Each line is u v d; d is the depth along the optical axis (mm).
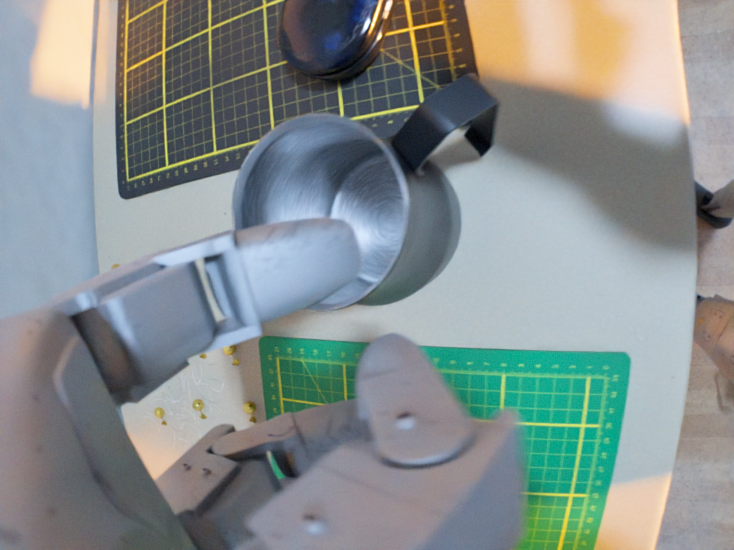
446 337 258
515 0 213
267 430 122
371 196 262
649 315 212
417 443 59
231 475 107
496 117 168
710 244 810
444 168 245
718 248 803
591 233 220
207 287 318
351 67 235
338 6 218
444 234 200
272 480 121
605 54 200
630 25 192
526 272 236
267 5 266
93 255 375
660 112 194
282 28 234
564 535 240
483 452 54
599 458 228
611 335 222
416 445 59
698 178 802
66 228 345
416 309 262
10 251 290
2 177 280
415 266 186
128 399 85
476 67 225
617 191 211
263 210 188
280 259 105
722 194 634
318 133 173
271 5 265
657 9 184
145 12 308
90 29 344
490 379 247
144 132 320
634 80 197
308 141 180
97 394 60
